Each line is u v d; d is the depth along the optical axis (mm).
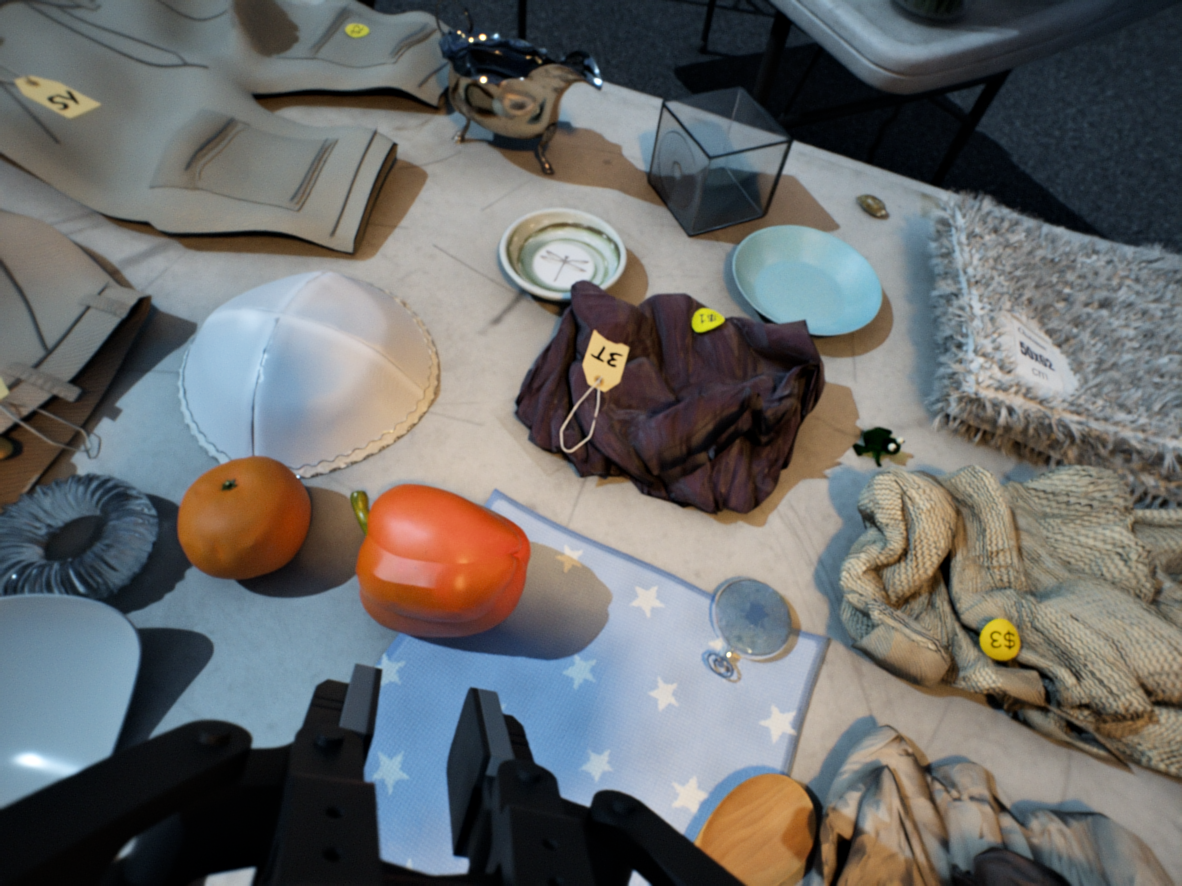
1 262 456
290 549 368
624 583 402
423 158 591
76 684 336
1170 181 1991
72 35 579
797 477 455
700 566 414
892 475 386
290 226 500
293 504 369
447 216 555
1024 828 340
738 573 414
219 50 612
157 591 374
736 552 421
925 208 624
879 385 504
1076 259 520
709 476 420
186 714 343
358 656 367
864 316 518
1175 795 373
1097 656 348
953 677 368
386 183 569
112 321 436
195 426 425
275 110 608
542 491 430
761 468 434
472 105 550
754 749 360
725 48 2174
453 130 615
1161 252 527
